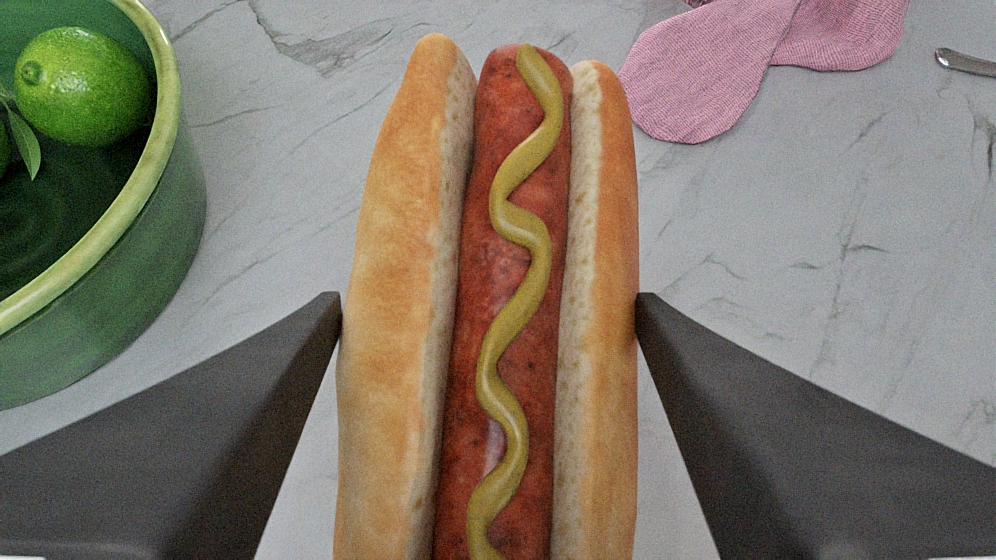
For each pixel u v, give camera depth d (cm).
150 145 25.2
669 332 11.6
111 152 33.9
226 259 32.0
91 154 33.7
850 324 31.7
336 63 38.6
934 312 32.3
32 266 30.5
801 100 38.8
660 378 11.8
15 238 31.1
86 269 23.1
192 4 40.6
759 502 7.4
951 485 7.1
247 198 33.8
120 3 29.2
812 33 40.1
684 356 10.7
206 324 30.3
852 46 38.9
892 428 8.3
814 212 34.9
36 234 31.3
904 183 36.1
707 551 26.5
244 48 38.9
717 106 36.4
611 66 39.4
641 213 34.4
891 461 7.6
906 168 36.7
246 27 39.8
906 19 42.9
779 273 33.0
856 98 39.1
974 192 36.1
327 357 12.7
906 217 35.0
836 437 8.1
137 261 26.4
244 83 37.6
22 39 33.3
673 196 35.0
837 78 39.9
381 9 41.0
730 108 36.0
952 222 35.0
